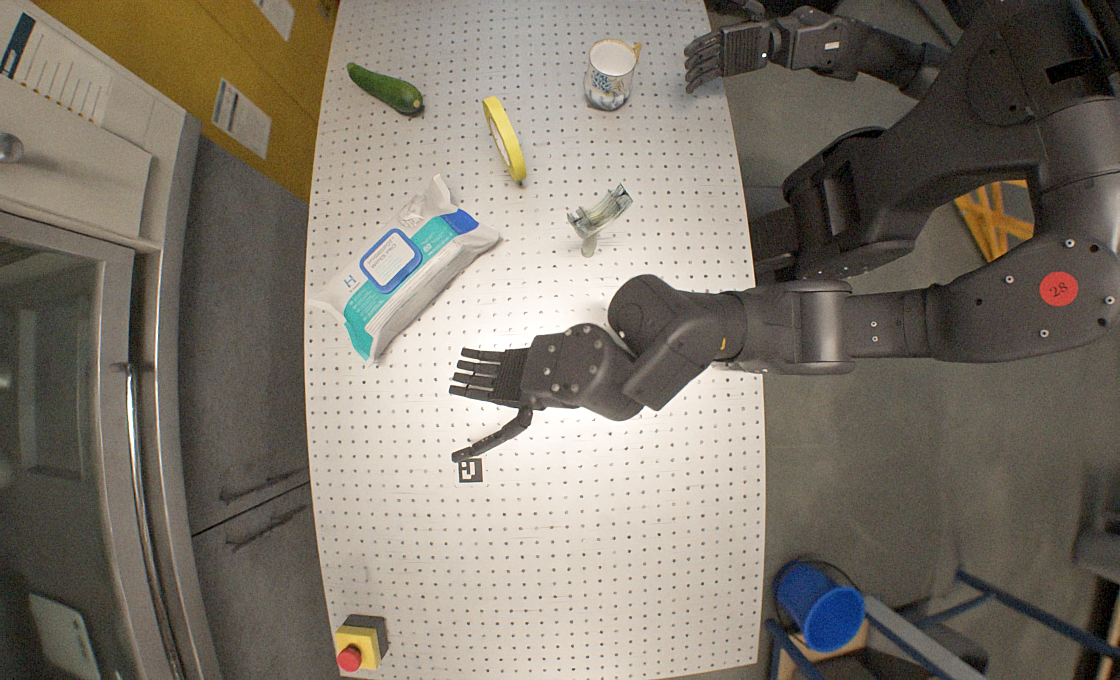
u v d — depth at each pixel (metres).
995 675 1.228
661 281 0.348
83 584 0.413
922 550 1.281
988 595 1.058
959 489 1.294
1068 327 0.190
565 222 0.575
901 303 0.351
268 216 0.717
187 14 0.575
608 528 0.549
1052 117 0.186
